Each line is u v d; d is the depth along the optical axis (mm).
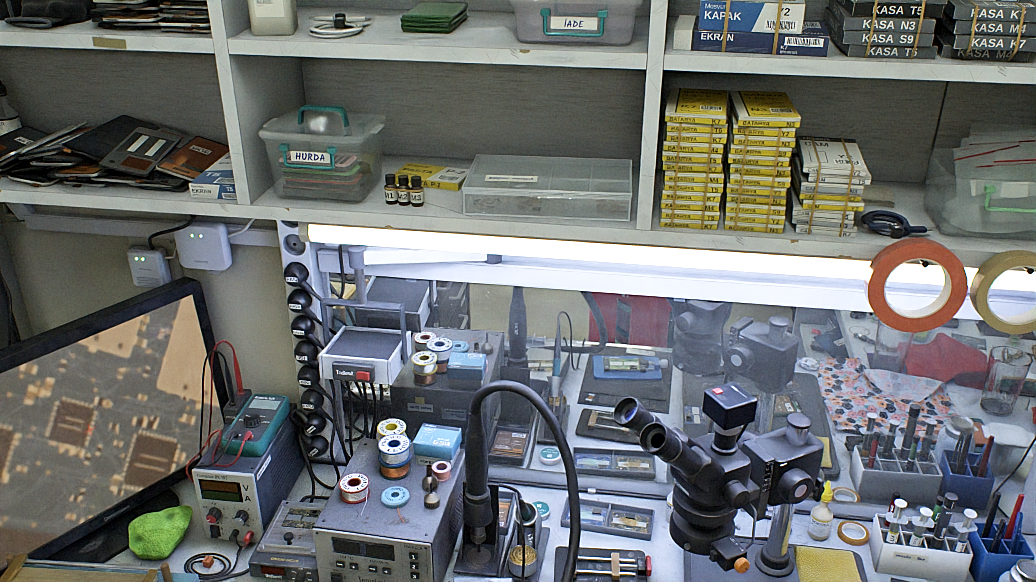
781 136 1094
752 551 1492
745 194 1137
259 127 1249
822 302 1394
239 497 1479
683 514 1291
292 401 1692
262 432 1513
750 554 1486
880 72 1027
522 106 1353
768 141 1098
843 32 1032
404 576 1382
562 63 1081
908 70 1021
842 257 1156
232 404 1571
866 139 1293
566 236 1183
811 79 1267
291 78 1345
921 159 1293
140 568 1338
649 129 1100
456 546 1526
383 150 1423
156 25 1184
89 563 1345
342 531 1369
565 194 1176
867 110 1274
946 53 1034
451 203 1244
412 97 1375
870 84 1257
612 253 1204
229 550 1518
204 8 1153
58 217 1569
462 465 1515
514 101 1352
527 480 1672
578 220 1190
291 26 1148
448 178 1297
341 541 1371
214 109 1438
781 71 1044
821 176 1112
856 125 1286
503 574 1453
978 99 1243
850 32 1027
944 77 1018
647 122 1096
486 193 1189
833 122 1289
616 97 1324
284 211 1234
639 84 1310
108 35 1160
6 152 1382
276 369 1664
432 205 1237
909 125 1274
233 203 1245
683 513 1290
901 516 1425
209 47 1145
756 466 1322
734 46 1059
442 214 1209
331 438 1593
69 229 1575
